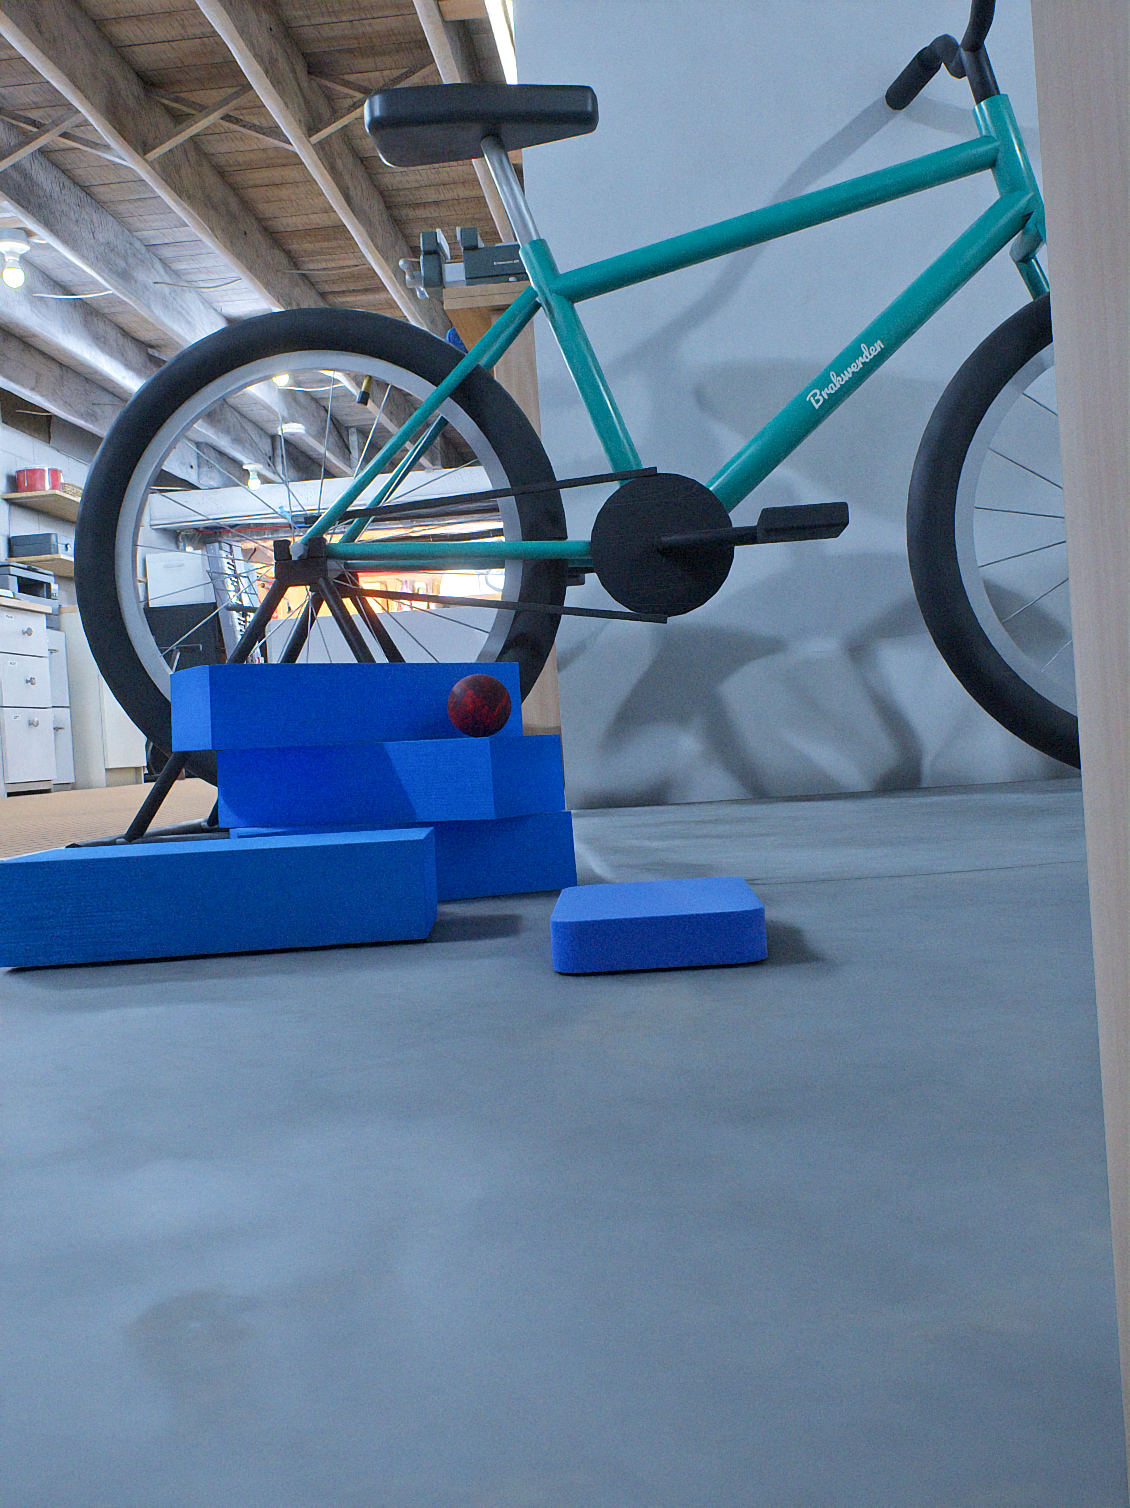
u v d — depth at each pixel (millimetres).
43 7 3285
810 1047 376
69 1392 198
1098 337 131
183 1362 205
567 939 513
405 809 787
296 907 628
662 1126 311
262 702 780
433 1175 286
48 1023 490
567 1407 183
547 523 1419
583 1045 397
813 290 1668
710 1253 234
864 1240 235
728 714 1682
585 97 1412
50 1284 240
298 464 8710
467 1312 216
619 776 1694
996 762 1657
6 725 5256
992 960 488
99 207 4744
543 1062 380
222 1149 316
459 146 1452
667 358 1683
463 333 2714
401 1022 449
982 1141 284
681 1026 414
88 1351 211
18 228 4599
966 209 1652
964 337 1654
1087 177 131
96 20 3592
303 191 4764
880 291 1661
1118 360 126
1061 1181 257
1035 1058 348
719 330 1677
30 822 2378
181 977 575
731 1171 276
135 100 3845
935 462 1386
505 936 631
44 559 6696
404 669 819
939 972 472
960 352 1654
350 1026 448
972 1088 324
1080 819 1052
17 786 5349
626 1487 163
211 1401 192
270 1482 169
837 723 1672
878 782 1669
